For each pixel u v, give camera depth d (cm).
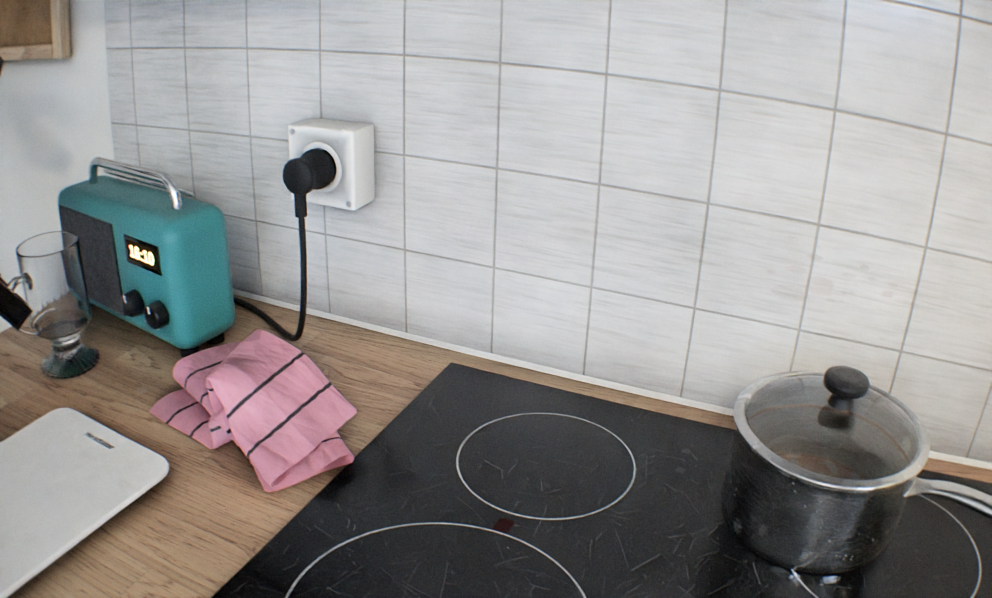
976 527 56.5
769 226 66.7
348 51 77.1
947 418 65.3
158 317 76.5
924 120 57.4
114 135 95.7
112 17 88.7
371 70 76.8
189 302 77.6
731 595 52.0
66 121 100.5
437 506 61.0
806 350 69.3
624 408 74.5
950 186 58.3
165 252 74.7
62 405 71.1
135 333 85.6
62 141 102.3
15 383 73.9
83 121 98.8
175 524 57.5
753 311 70.1
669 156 68.2
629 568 55.0
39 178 107.9
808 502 51.3
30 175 108.7
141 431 68.5
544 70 69.8
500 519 59.8
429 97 75.4
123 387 75.1
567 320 78.4
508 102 72.4
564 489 63.4
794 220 65.5
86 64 94.8
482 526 59.1
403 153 78.9
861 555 52.6
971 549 54.1
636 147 69.1
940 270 61.2
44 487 56.8
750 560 55.3
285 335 85.5
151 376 77.4
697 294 71.8
